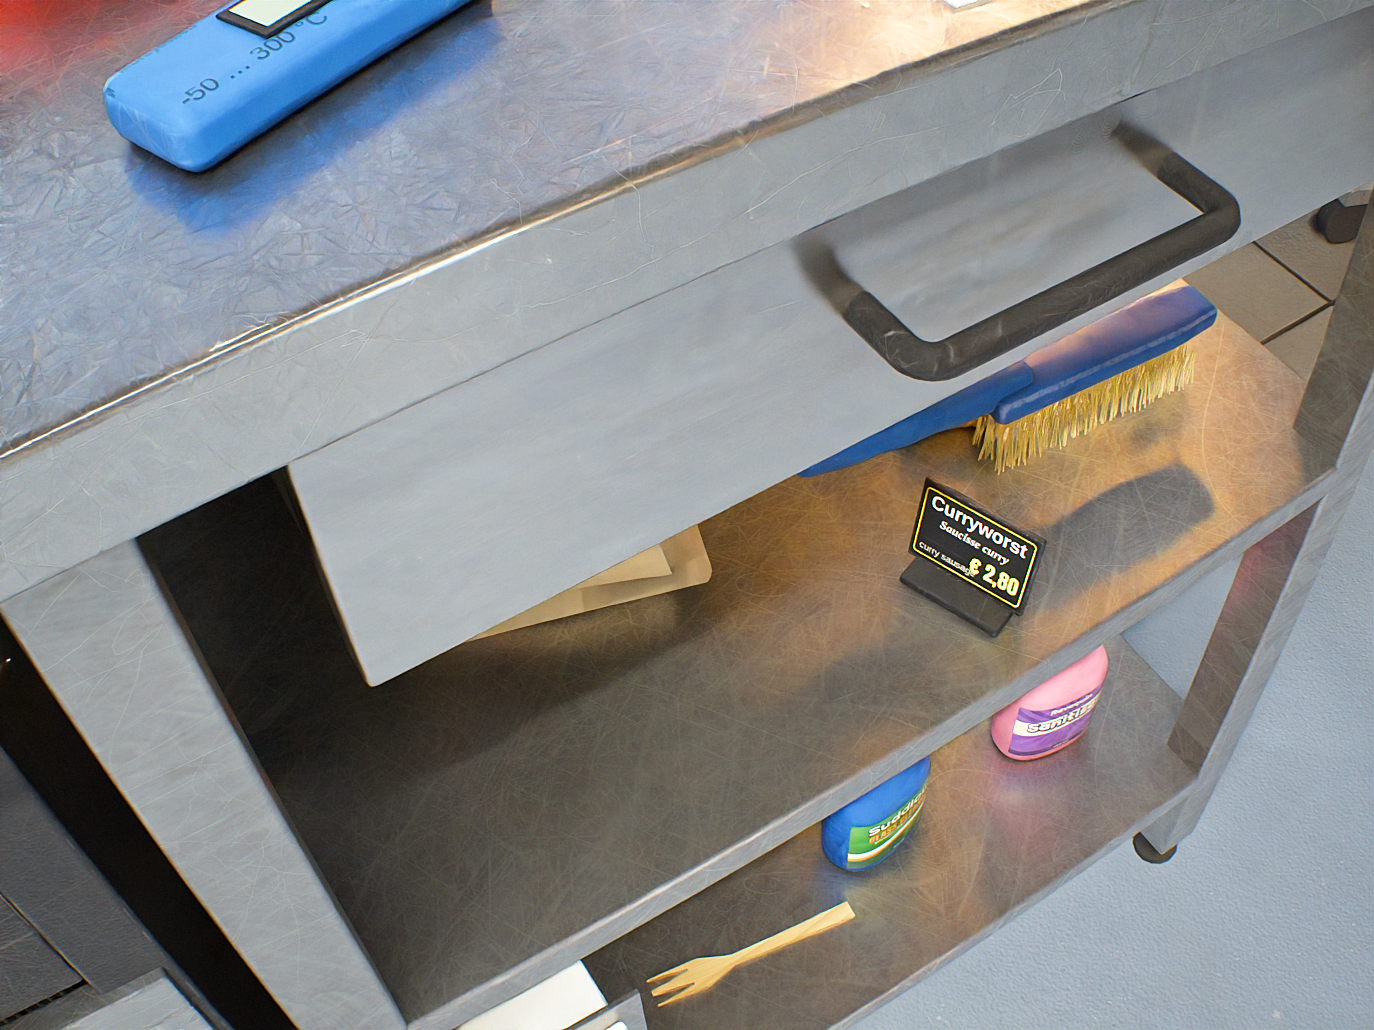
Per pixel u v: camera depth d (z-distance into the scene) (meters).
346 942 0.508
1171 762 1.045
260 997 0.646
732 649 0.708
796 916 0.981
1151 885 1.147
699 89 0.343
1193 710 1.005
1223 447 0.783
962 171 0.422
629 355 0.396
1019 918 1.136
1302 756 1.218
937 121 0.363
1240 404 0.805
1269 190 0.533
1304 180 0.544
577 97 0.343
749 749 0.670
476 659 0.710
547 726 0.683
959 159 0.378
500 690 0.698
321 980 0.516
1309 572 0.862
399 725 0.686
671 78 0.347
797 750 0.669
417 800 0.658
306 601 0.738
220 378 0.292
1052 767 1.049
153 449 0.293
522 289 0.324
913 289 0.447
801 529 0.757
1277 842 1.164
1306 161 0.535
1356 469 0.790
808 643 0.709
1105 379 0.753
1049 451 0.786
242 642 0.722
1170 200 0.497
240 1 0.346
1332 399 0.750
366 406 0.320
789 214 0.356
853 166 0.357
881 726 0.675
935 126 0.364
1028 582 0.691
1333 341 0.731
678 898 0.640
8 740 0.363
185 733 0.386
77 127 0.351
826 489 0.774
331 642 0.720
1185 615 1.328
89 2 0.399
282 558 0.758
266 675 0.708
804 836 1.022
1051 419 0.787
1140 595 0.719
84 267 0.310
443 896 0.625
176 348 0.290
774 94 0.340
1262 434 0.788
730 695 0.691
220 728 0.393
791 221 0.358
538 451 0.401
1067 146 0.443
